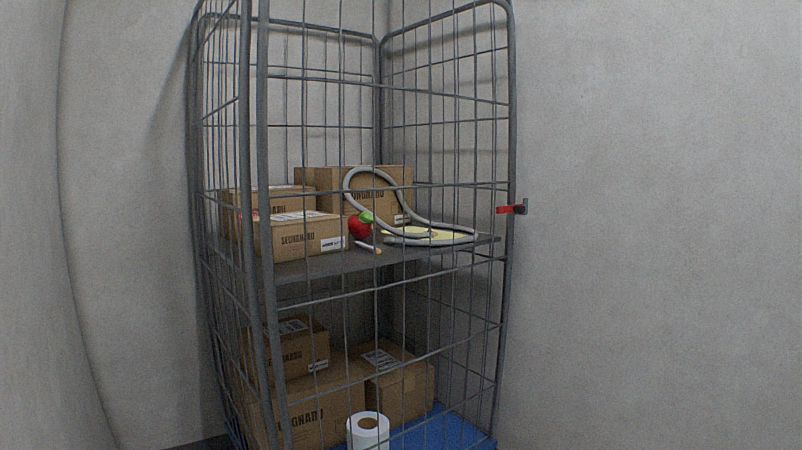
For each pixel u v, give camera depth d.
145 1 1.056
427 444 1.294
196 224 1.244
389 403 1.351
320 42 1.476
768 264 0.643
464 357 1.482
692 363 0.800
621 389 0.967
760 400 0.637
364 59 1.607
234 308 1.409
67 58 0.935
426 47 1.475
